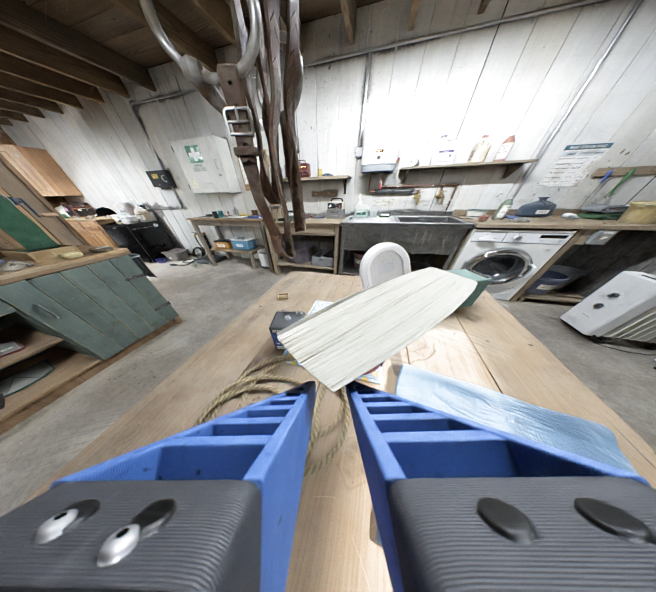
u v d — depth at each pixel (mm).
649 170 1348
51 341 925
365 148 1535
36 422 887
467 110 1404
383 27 1260
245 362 384
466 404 290
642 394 933
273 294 645
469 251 1534
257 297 1928
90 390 1030
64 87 1788
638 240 1396
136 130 2170
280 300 607
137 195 2819
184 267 2824
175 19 1258
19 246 1040
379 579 165
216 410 292
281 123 204
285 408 59
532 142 1422
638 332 1122
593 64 1147
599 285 1576
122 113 2085
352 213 2123
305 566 171
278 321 370
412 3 1060
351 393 73
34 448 793
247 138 153
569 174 1477
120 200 2981
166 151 2241
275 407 60
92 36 1397
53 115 2321
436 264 2042
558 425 259
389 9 1209
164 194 2672
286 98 167
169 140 2145
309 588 162
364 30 1289
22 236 897
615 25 1053
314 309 546
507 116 1371
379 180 1854
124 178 2673
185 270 2705
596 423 255
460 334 442
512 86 1279
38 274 829
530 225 1291
